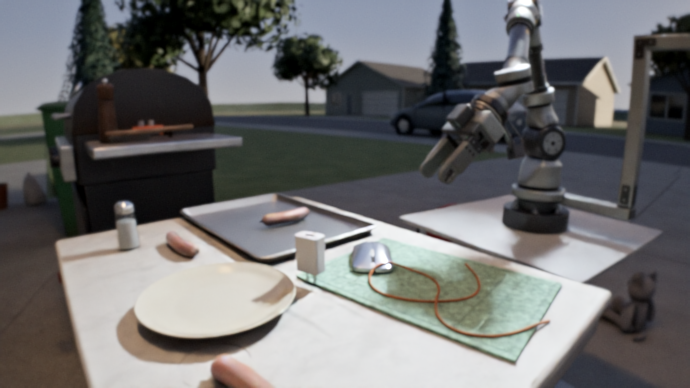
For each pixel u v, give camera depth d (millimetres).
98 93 1007
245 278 548
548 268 716
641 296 1502
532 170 932
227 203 952
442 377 357
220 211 927
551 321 447
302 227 809
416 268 599
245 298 497
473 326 435
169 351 388
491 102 623
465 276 568
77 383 1232
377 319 462
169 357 378
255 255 613
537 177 920
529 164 955
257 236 751
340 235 709
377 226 824
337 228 804
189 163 1358
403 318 456
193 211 893
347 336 427
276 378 355
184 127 1168
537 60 858
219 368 335
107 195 1192
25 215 3320
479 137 612
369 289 530
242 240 728
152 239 729
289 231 783
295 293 526
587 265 725
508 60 673
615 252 788
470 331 425
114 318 445
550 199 911
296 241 534
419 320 451
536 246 835
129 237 662
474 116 626
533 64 864
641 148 773
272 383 348
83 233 1305
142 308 439
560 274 688
